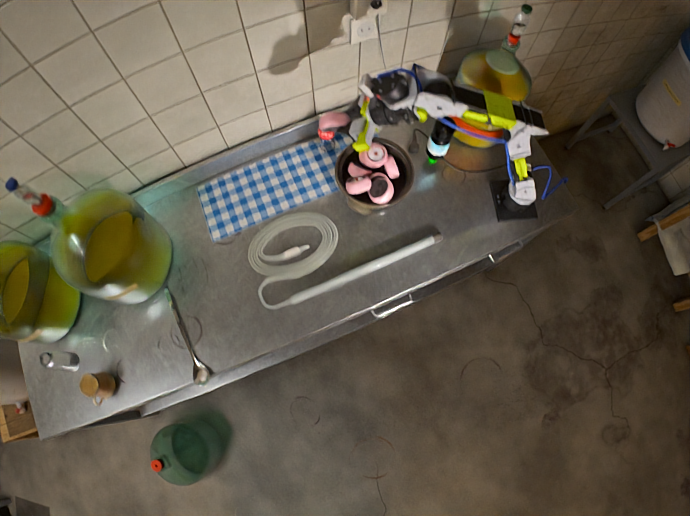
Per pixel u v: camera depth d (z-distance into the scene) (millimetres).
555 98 1768
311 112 1164
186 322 1061
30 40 519
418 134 1248
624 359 1853
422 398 1812
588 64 1537
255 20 756
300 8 775
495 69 954
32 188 852
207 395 1804
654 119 1543
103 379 948
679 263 1828
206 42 753
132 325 1054
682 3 1229
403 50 1051
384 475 1700
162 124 919
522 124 742
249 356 1036
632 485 1635
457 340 1896
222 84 894
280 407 1795
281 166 1207
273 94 1014
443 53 1130
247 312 1072
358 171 1111
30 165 783
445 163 1216
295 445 1741
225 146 1131
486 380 1835
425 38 1033
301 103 1103
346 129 818
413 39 1020
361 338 1899
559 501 1634
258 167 1206
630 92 1732
